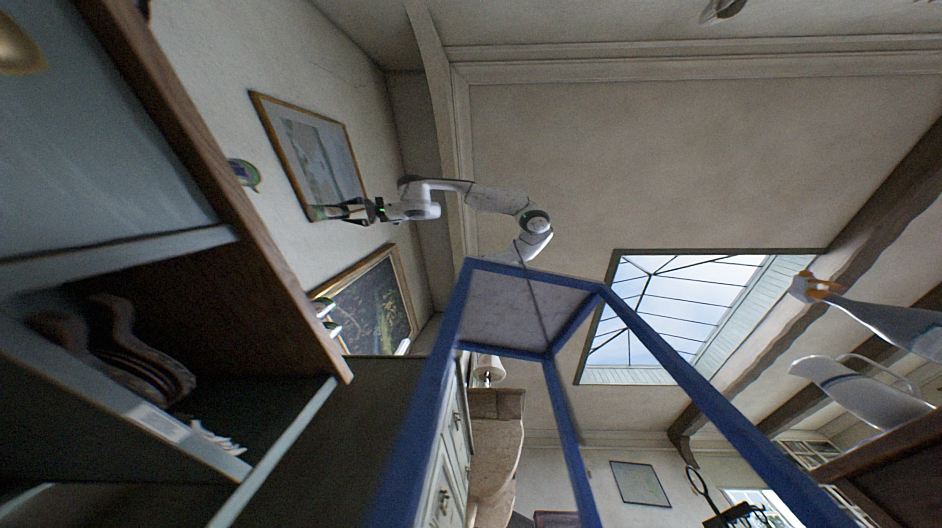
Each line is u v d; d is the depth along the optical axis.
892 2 1.066
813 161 1.948
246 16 0.750
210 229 0.318
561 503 3.691
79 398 0.221
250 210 0.353
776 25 1.220
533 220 0.679
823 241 2.340
